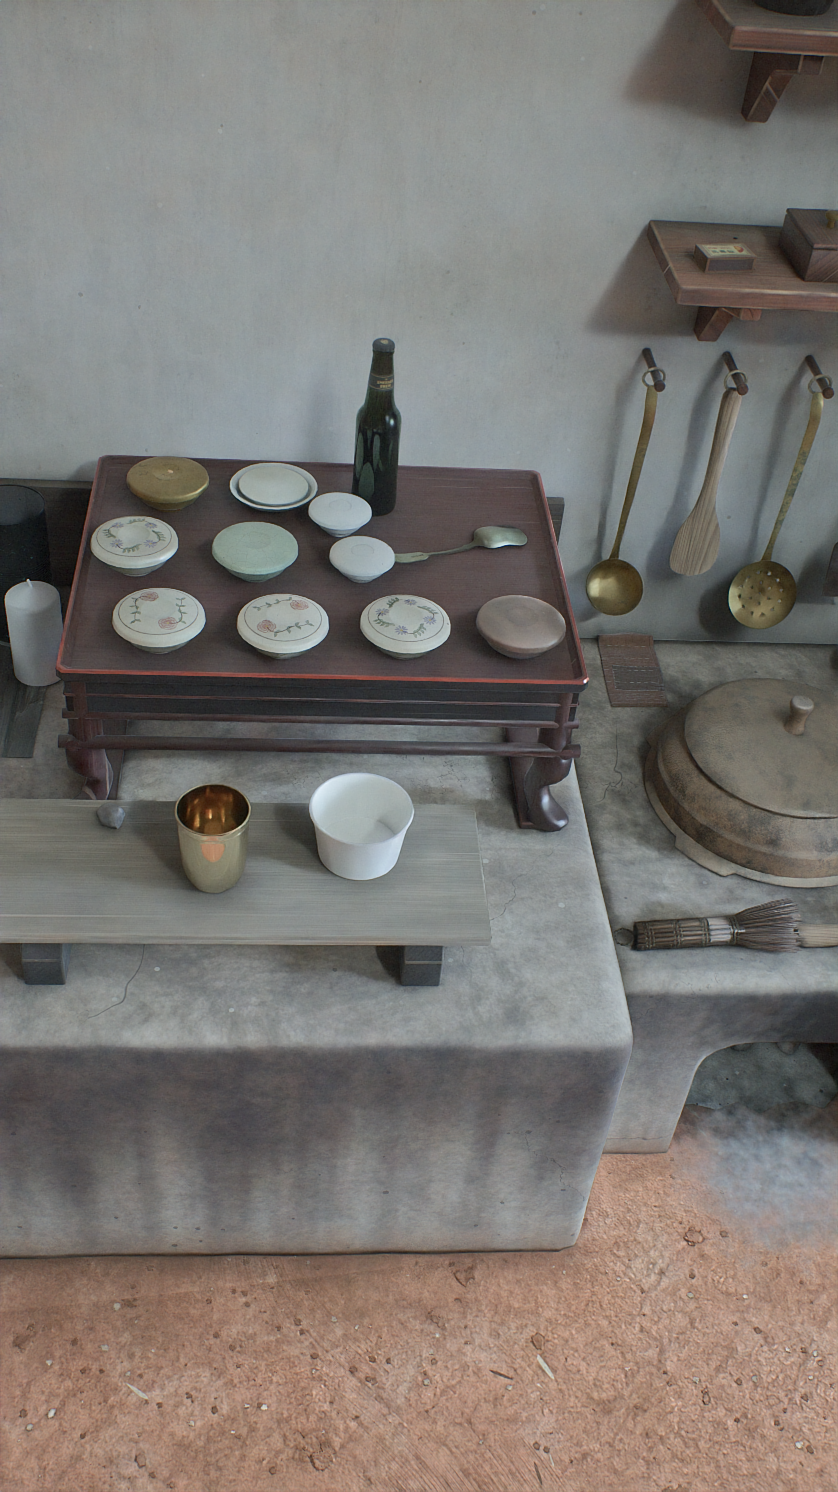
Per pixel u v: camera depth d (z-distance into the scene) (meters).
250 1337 1.750
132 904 1.554
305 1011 1.577
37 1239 1.775
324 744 1.696
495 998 1.610
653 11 1.663
